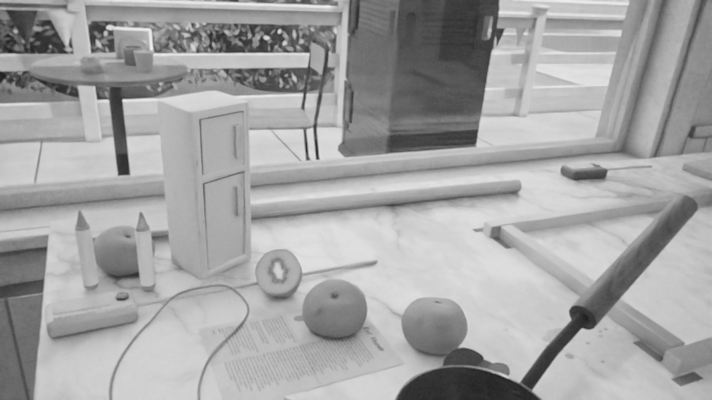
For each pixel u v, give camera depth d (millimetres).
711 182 1141
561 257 802
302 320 624
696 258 828
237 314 627
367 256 767
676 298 721
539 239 850
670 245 861
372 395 526
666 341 604
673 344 598
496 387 456
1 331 933
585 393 548
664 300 715
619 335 639
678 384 569
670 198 990
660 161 1246
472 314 658
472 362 544
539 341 619
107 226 760
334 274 718
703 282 764
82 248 626
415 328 568
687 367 584
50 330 559
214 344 577
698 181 1141
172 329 596
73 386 512
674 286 749
